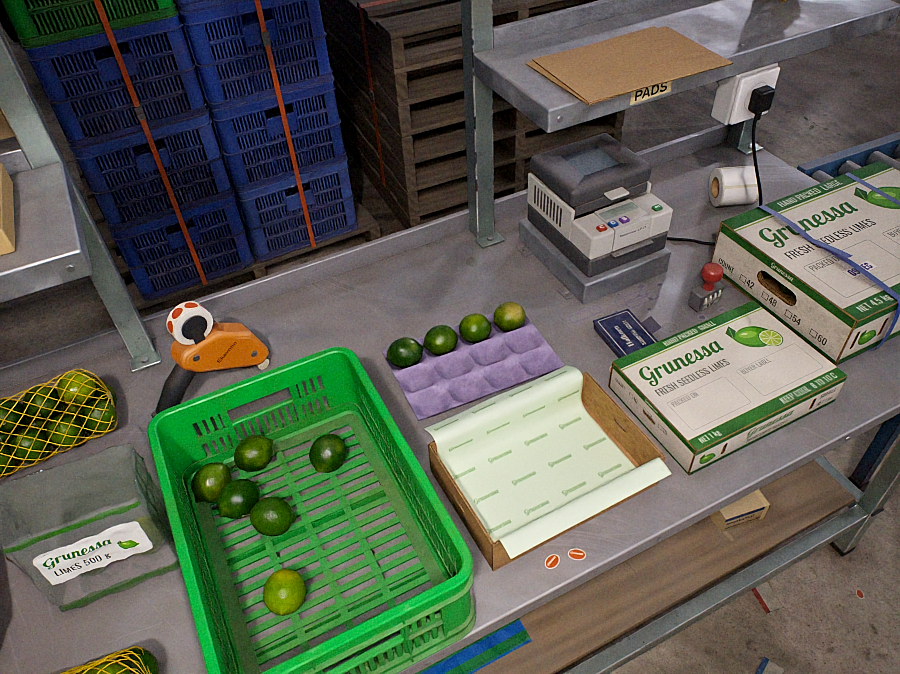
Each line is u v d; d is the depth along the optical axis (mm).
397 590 922
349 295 1366
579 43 1204
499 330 1272
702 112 3552
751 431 1048
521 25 1206
